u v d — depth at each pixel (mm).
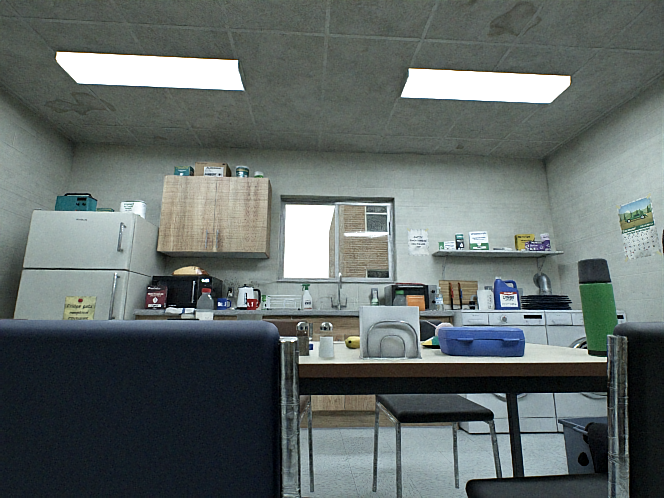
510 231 3750
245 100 2921
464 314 2807
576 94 2829
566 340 2821
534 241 3500
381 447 2382
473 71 2571
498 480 825
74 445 378
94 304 2613
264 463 361
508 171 3889
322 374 774
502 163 3904
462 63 2491
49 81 2695
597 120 3194
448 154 3860
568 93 2817
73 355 384
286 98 2893
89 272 2660
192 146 3696
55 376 385
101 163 3617
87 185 3562
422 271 3603
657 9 2053
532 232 3763
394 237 3724
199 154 3703
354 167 3784
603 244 3134
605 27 2181
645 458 451
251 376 365
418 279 3584
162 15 2105
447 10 2065
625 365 453
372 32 2225
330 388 817
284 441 358
